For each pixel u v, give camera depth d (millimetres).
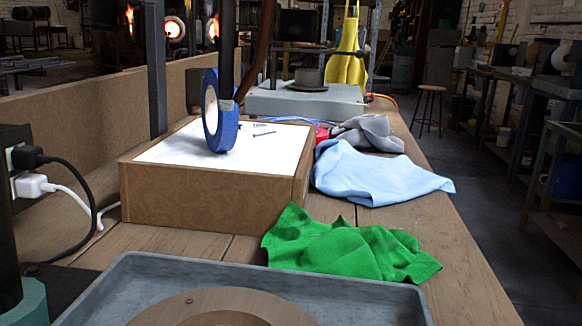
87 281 453
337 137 1079
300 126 899
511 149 4070
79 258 550
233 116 634
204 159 658
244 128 857
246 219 621
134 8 6196
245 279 440
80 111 789
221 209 622
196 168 609
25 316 338
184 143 734
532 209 3073
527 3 4799
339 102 1369
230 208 619
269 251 538
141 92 1026
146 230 630
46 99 694
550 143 4101
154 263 449
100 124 861
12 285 341
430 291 522
